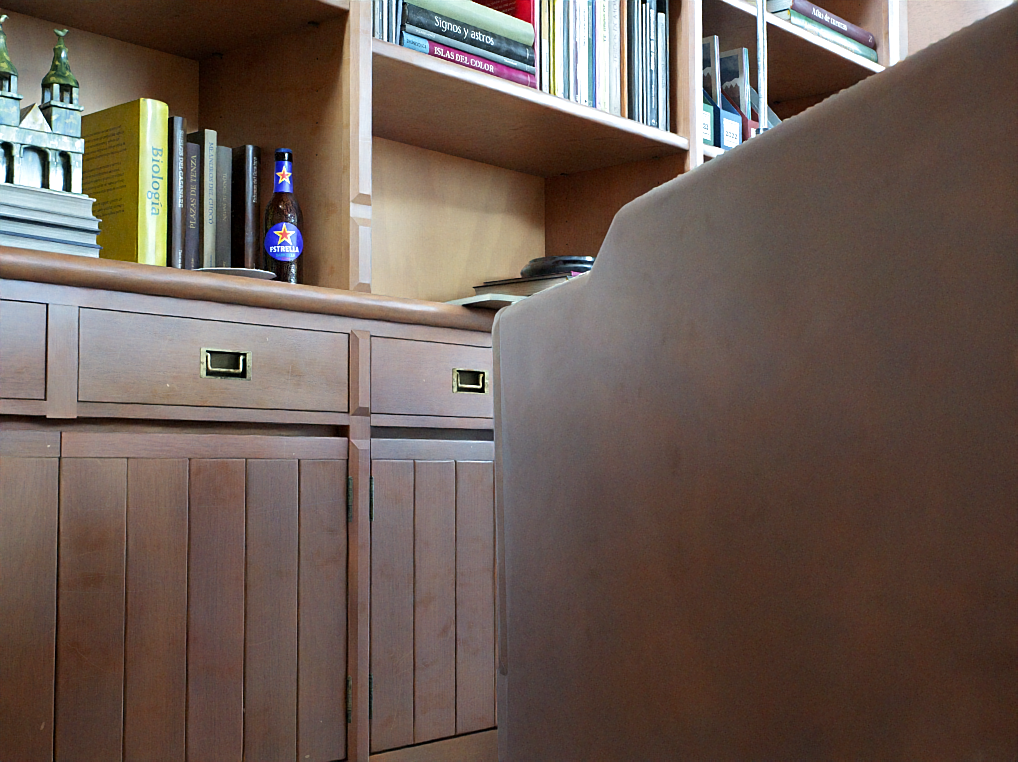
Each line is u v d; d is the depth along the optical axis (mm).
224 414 1819
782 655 1057
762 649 1089
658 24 2771
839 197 990
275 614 1869
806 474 1022
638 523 1343
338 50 2126
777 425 1068
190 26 2174
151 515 1729
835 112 1004
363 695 1970
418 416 2089
